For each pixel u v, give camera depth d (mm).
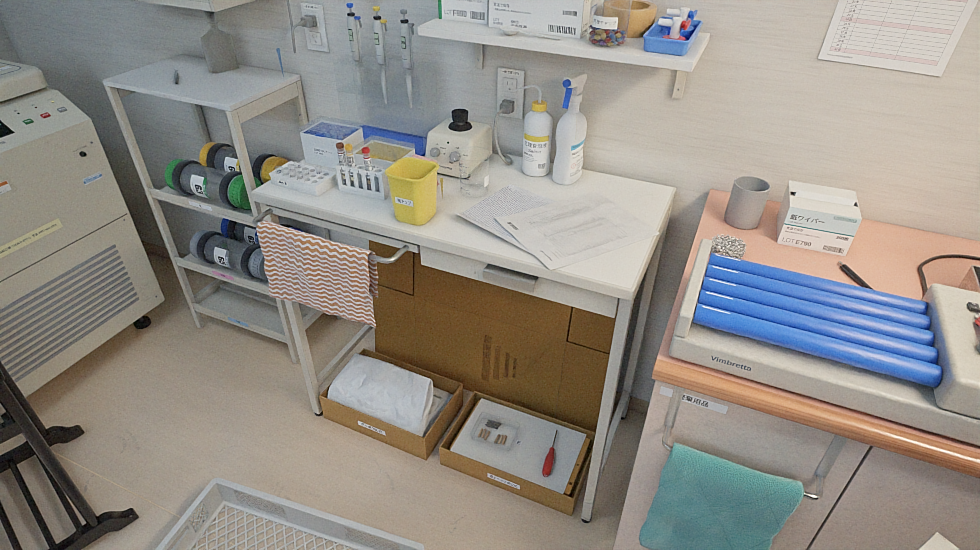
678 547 1083
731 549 1018
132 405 1890
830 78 1168
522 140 1525
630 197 1369
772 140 1275
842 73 1155
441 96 1552
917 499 878
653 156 1404
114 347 2102
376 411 1744
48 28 2046
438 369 1964
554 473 1624
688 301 895
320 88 1702
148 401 1904
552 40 1149
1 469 1656
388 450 1760
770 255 1165
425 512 1600
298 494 1640
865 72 1138
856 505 932
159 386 1956
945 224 1226
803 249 1183
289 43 1660
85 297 1881
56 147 1688
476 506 1615
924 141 1160
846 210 1140
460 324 1833
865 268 1132
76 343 1894
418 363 1990
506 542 1534
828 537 994
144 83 1624
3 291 1656
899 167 1203
